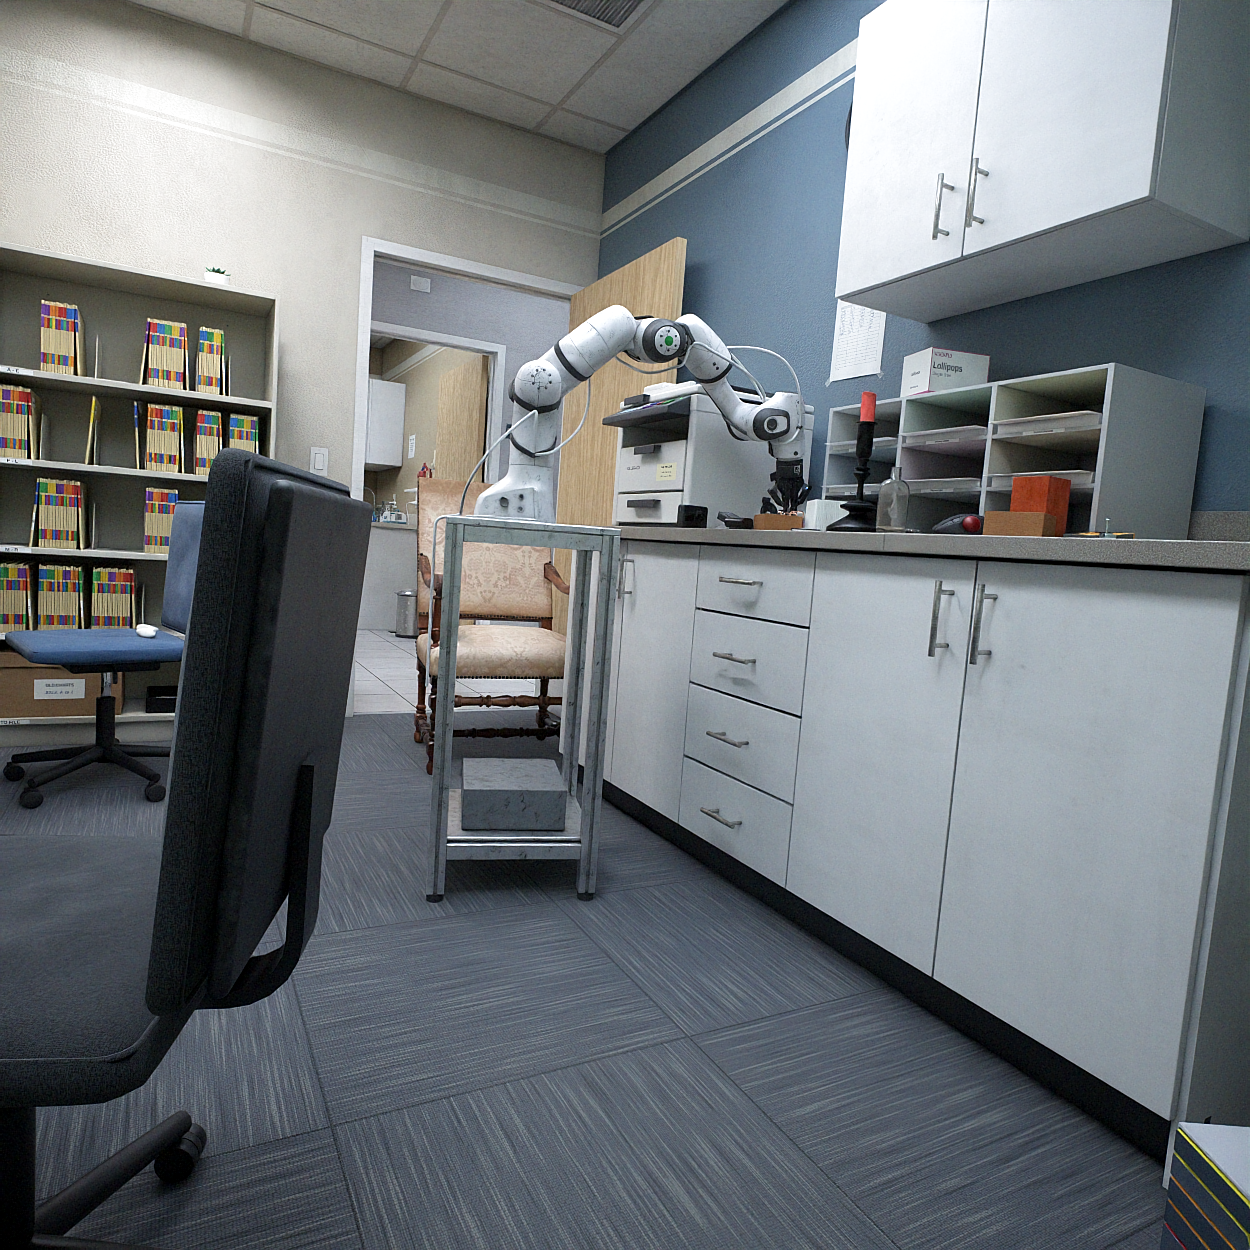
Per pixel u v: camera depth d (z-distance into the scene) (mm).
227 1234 1005
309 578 713
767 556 1990
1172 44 1461
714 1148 1211
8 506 3137
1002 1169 1211
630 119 3727
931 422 1997
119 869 899
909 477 1983
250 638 640
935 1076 1422
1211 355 1688
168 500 3113
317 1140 1170
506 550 3573
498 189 3870
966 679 1489
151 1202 1044
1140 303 1815
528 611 3571
